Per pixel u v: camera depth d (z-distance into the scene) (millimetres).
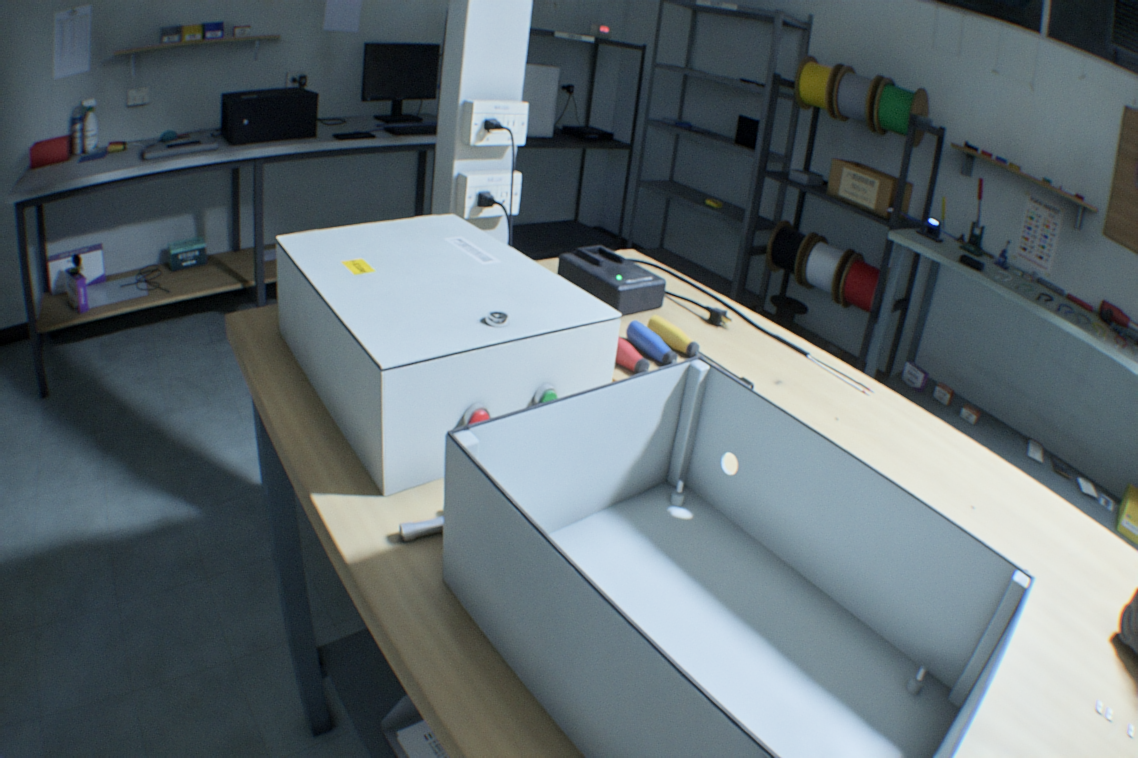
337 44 3083
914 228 2761
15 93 1953
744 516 650
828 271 3059
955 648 469
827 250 3094
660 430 668
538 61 3957
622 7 4201
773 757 279
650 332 992
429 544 579
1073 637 525
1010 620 411
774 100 2955
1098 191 2104
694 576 585
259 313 931
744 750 292
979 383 2789
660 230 4373
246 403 2323
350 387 651
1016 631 539
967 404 2647
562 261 1178
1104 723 414
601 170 4653
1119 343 1806
